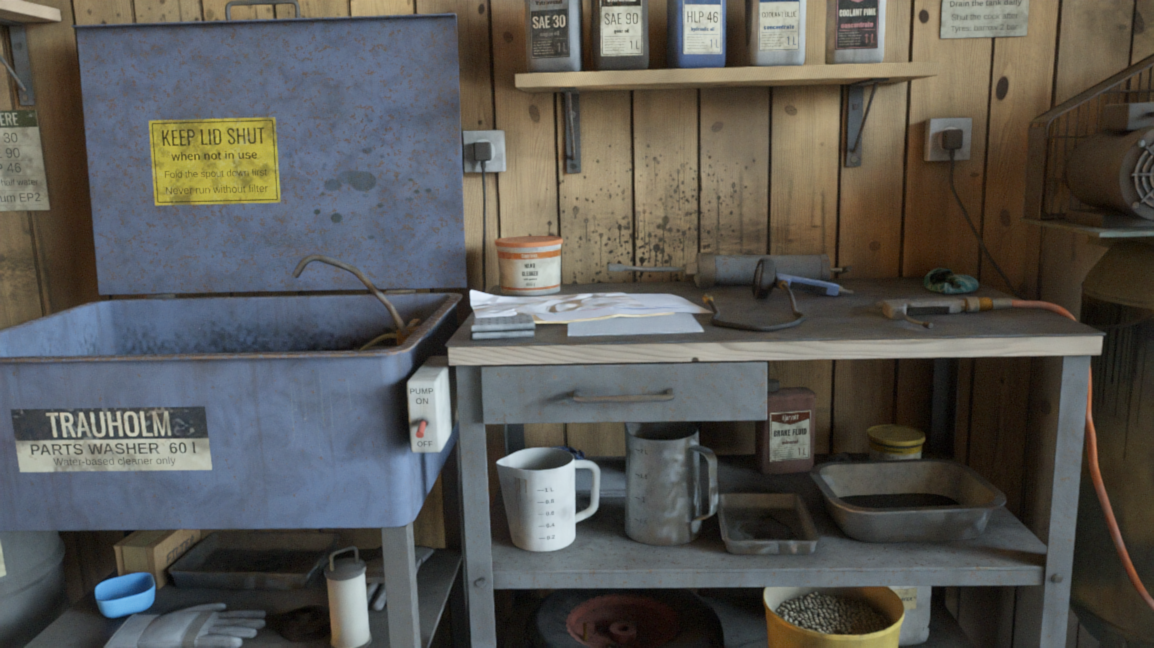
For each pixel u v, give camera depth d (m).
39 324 1.648
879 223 1.909
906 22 1.827
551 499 1.509
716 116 1.876
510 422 1.397
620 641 1.763
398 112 1.816
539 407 1.391
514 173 1.914
